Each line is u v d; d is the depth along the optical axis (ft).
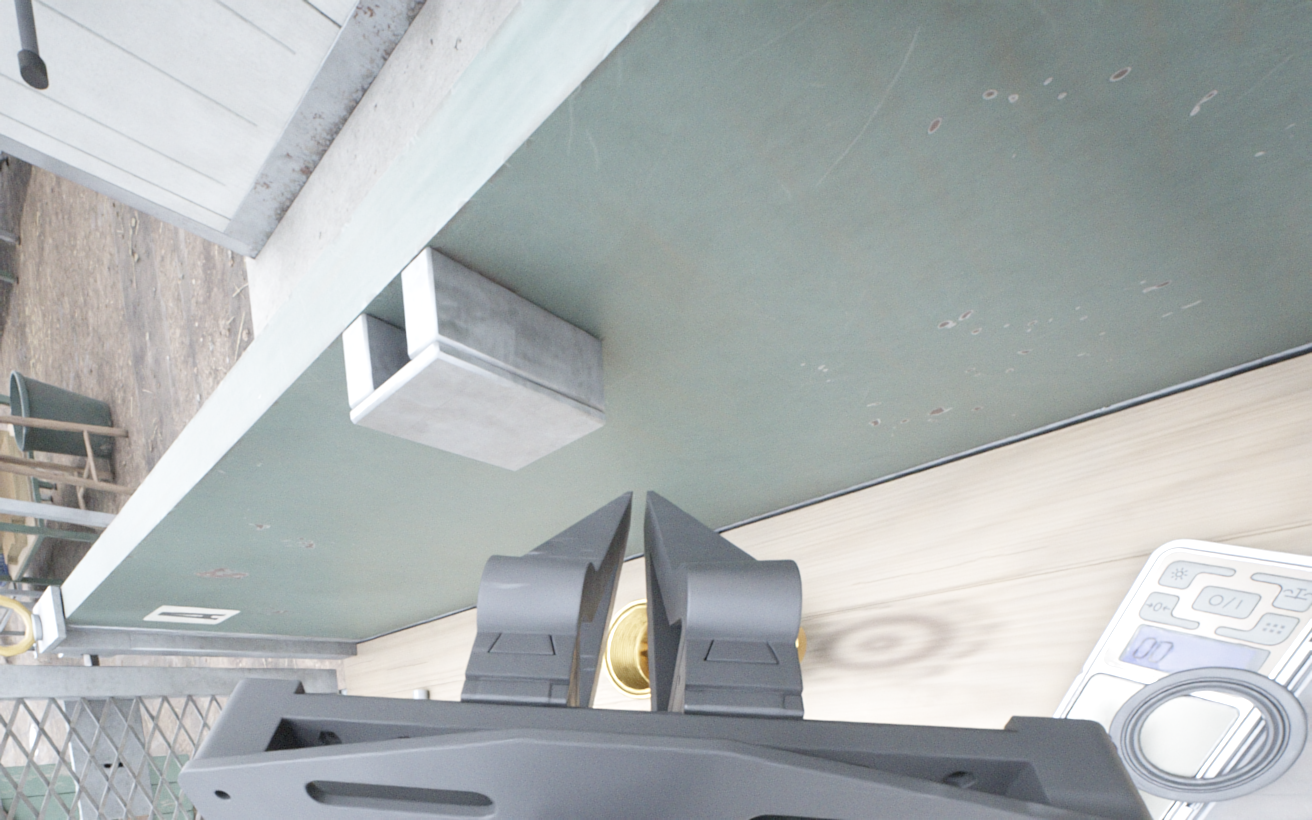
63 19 4.084
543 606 0.392
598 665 0.528
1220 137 0.491
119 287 9.088
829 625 1.277
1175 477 0.915
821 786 0.286
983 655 1.104
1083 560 0.997
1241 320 0.744
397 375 0.586
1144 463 0.935
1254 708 0.866
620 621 1.278
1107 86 0.442
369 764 0.327
